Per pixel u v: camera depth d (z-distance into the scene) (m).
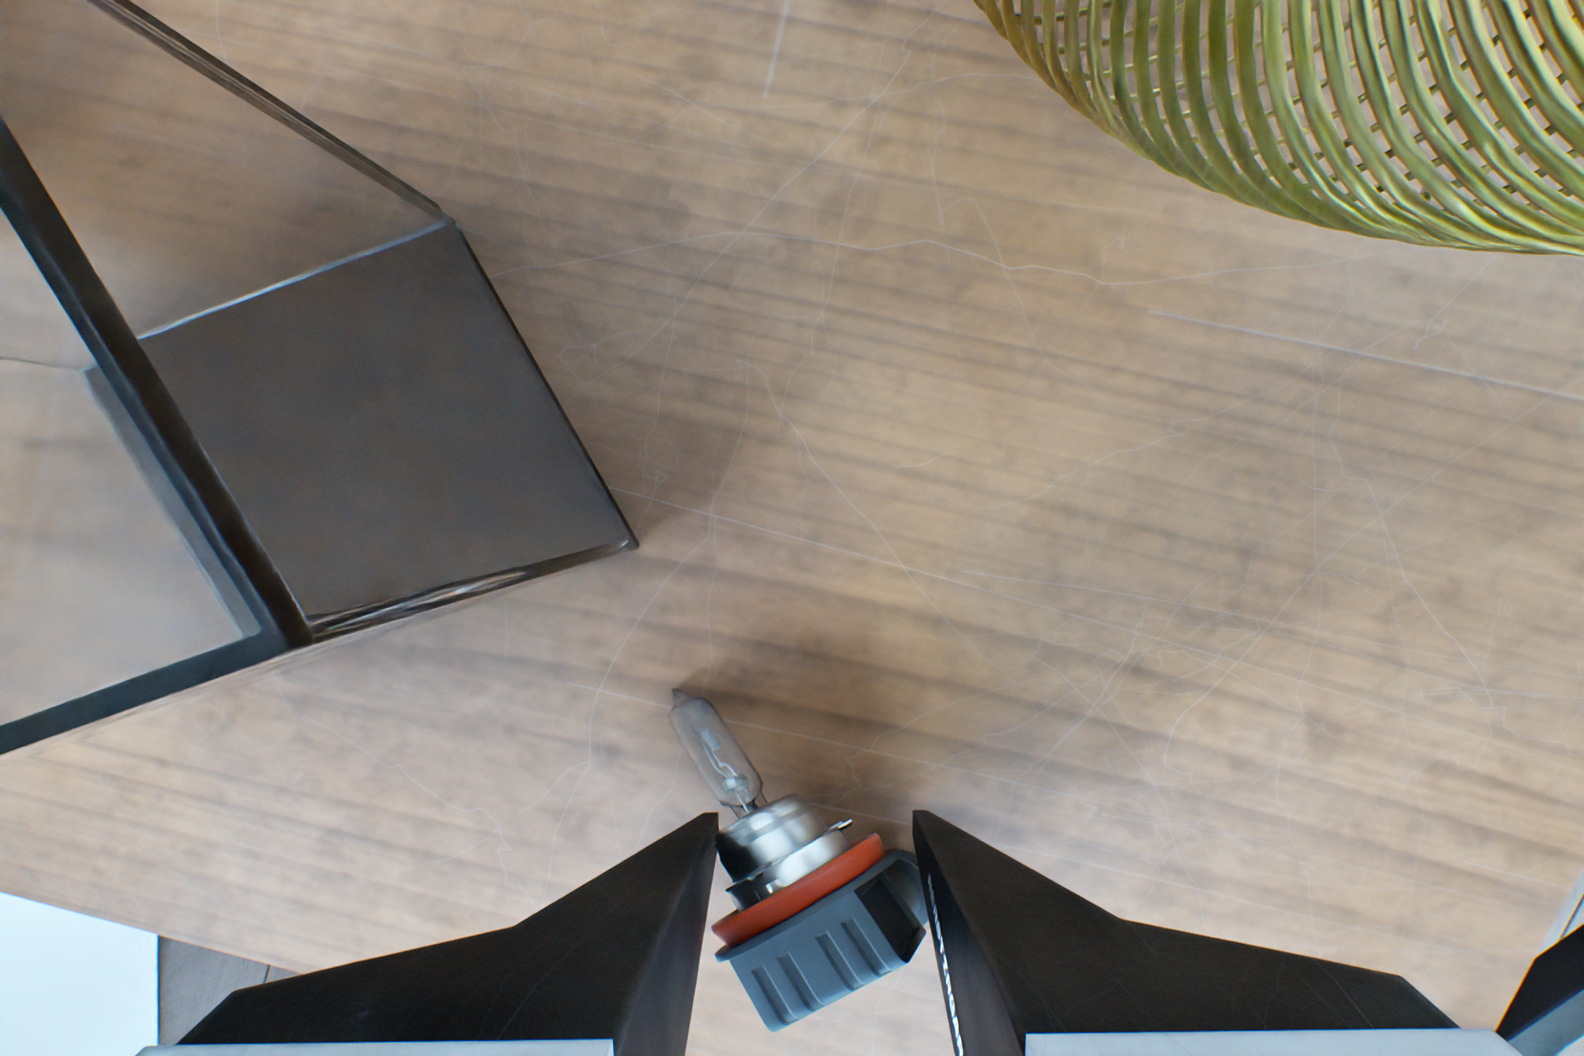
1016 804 0.123
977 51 0.110
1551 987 0.516
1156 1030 0.059
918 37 0.111
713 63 0.113
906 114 0.112
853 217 0.114
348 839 0.133
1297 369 0.112
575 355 0.120
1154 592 0.118
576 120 0.116
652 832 0.129
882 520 0.119
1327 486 0.114
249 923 0.136
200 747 0.133
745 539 0.121
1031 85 0.110
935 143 0.112
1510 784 0.117
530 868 0.131
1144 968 0.066
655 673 0.125
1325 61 0.052
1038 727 0.122
